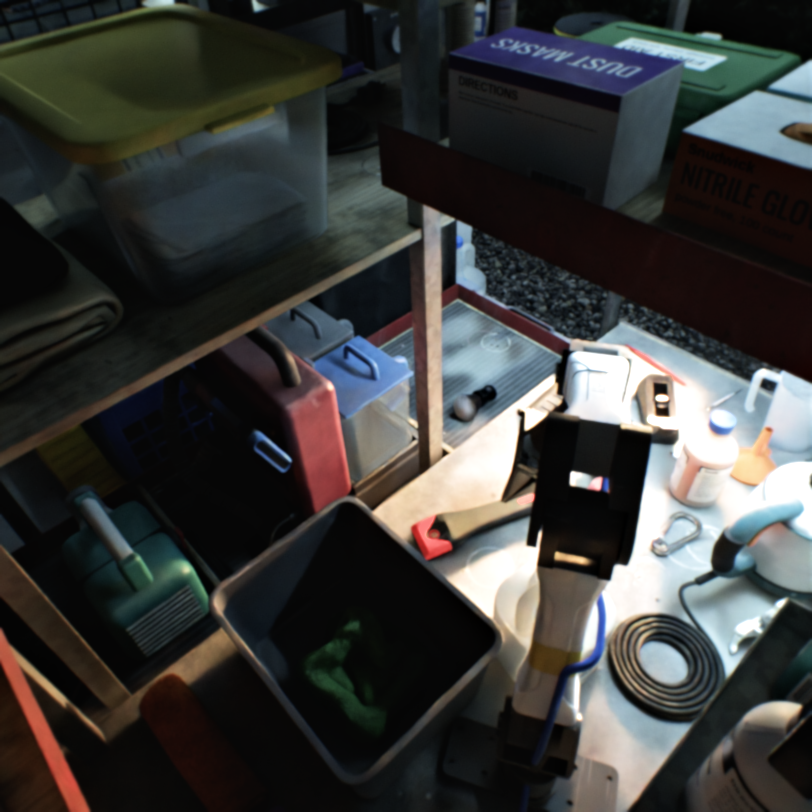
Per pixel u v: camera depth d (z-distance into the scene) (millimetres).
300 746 817
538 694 659
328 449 1049
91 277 689
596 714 822
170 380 1156
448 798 766
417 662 836
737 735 390
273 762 806
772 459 1088
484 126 640
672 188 585
